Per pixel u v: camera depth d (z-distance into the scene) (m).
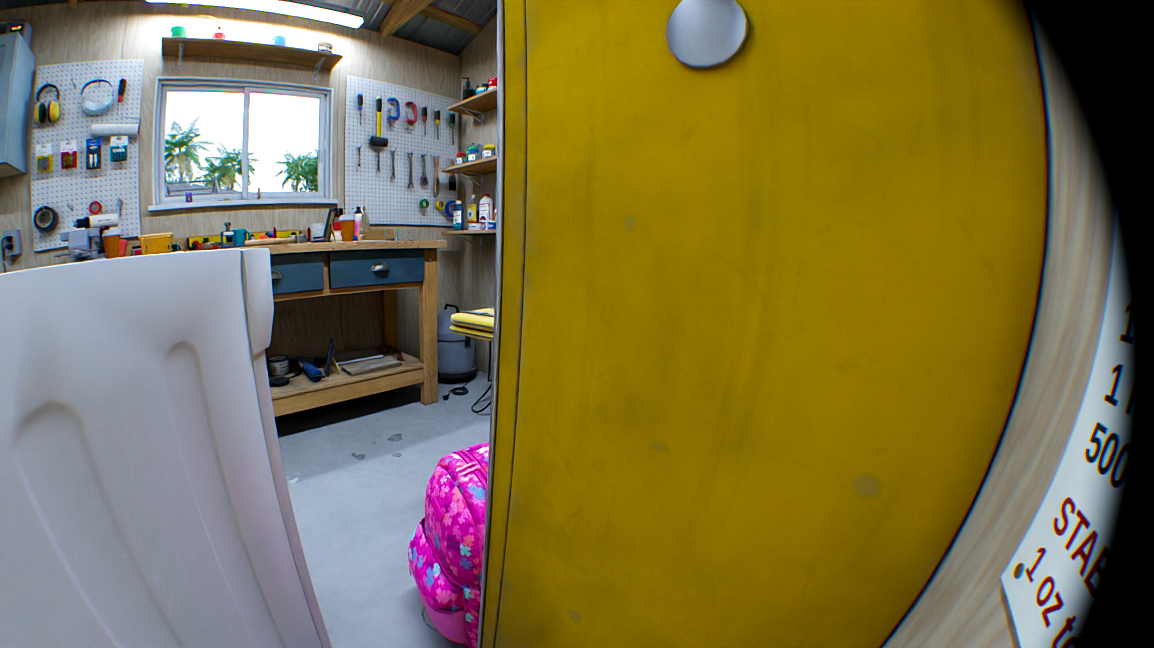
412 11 1.710
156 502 0.257
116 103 1.224
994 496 0.087
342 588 0.950
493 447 0.469
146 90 1.308
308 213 2.039
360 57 1.924
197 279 0.322
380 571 1.022
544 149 0.329
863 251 0.153
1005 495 0.077
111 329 0.216
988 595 0.064
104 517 0.201
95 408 0.200
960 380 0.114
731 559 0.248
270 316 0.479
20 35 0.694
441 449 1.724
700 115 0.213
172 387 0.293
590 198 0.304
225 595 0.339
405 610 0.892
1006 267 0.083
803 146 0.166
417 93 2.196
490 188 2.389
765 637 0.221
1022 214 0.068
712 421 0.254
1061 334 0.051
